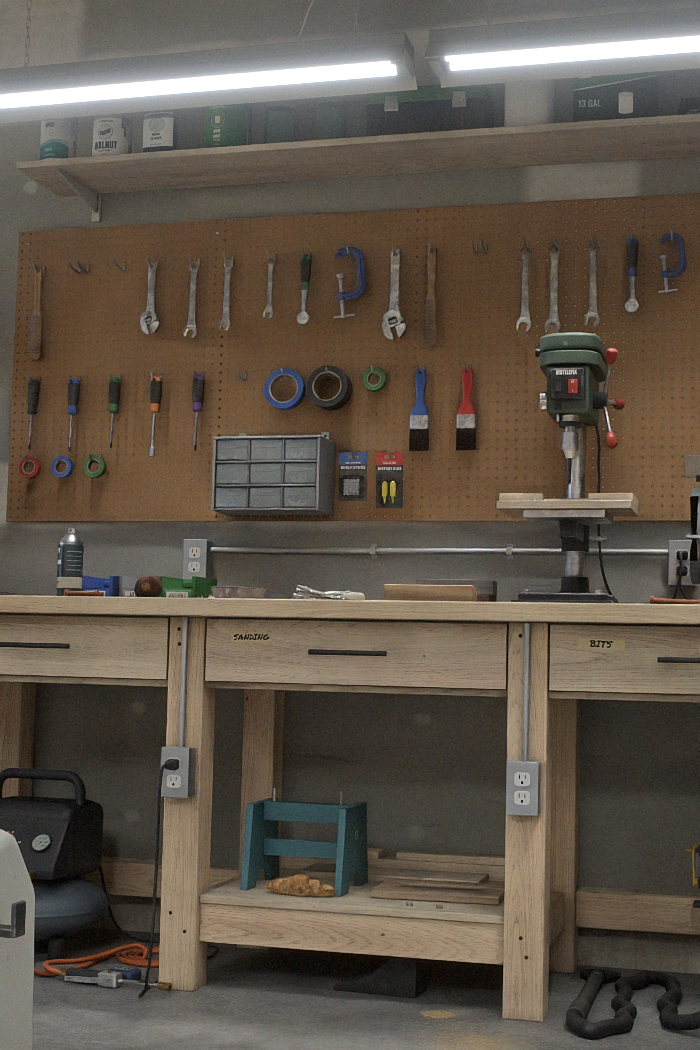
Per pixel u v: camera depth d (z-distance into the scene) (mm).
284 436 4014
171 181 4272
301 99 4281
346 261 4173
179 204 4352
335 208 4223
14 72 4001
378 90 3873
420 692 3391
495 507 3997
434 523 4063
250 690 4039
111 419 4271
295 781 4099
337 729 4081
